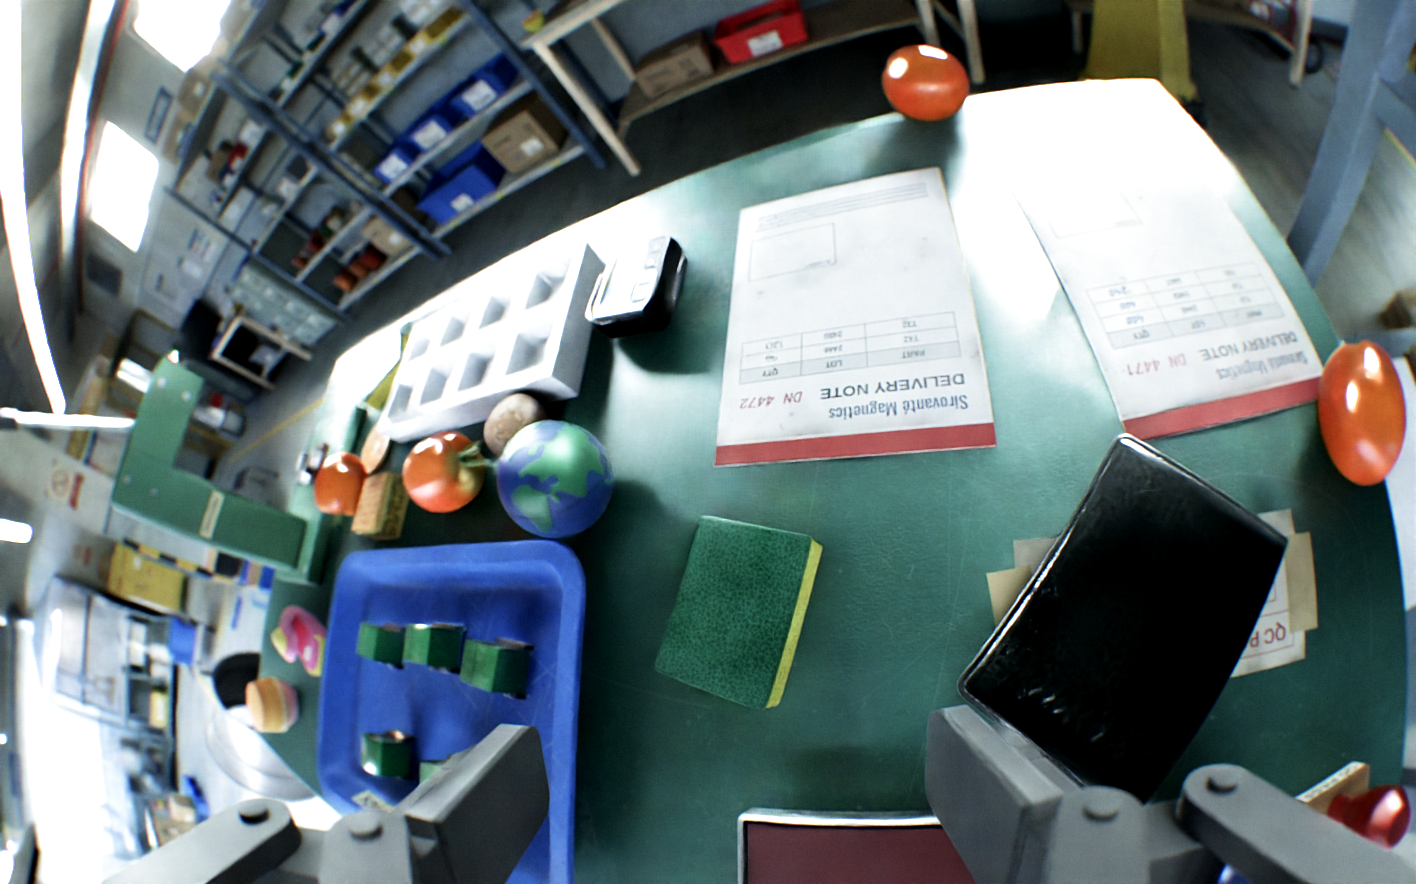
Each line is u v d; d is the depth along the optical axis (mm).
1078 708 148
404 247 2582
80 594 2501
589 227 442
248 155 1632
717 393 295
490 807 64
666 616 255
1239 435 155
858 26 1402
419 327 473
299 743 377
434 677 312
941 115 282
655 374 324
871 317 266
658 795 217
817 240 305
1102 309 206
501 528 336
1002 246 247
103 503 1523
